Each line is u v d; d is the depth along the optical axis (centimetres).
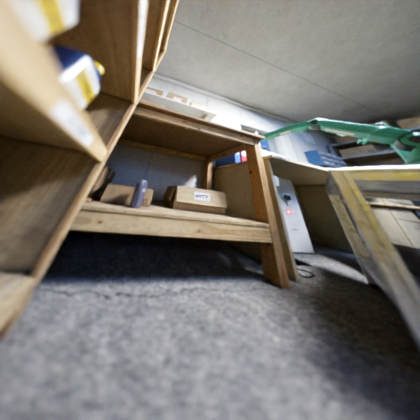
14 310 21.3
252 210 76.8
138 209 45.8
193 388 18.6
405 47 117.6
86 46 36.2
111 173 74.8
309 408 18.3
